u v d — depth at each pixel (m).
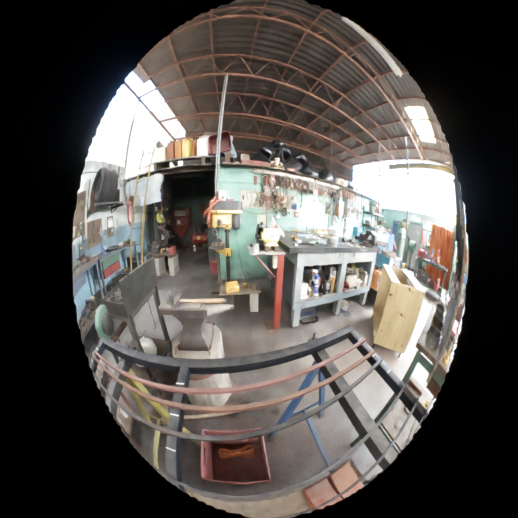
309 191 3.126
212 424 0.697
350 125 4.172
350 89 2.400
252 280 3.115
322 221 3.426
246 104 4.001
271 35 1.327
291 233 2.728
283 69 2.386
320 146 6.922
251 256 3.107
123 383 0.191
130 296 0.573
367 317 1.910
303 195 3.130
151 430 0.397
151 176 2.026
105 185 0.897
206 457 0.392
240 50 1.720
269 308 2.203
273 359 0.489
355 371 1.116
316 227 3.412
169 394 0.777
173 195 4.783
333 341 0.575
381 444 0.139
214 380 0.801
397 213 5.137
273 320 1.778
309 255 1.612
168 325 1.528
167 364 0.373
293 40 1.405
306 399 0.949
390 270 1.453
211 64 1.974
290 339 1.620
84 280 0.484
